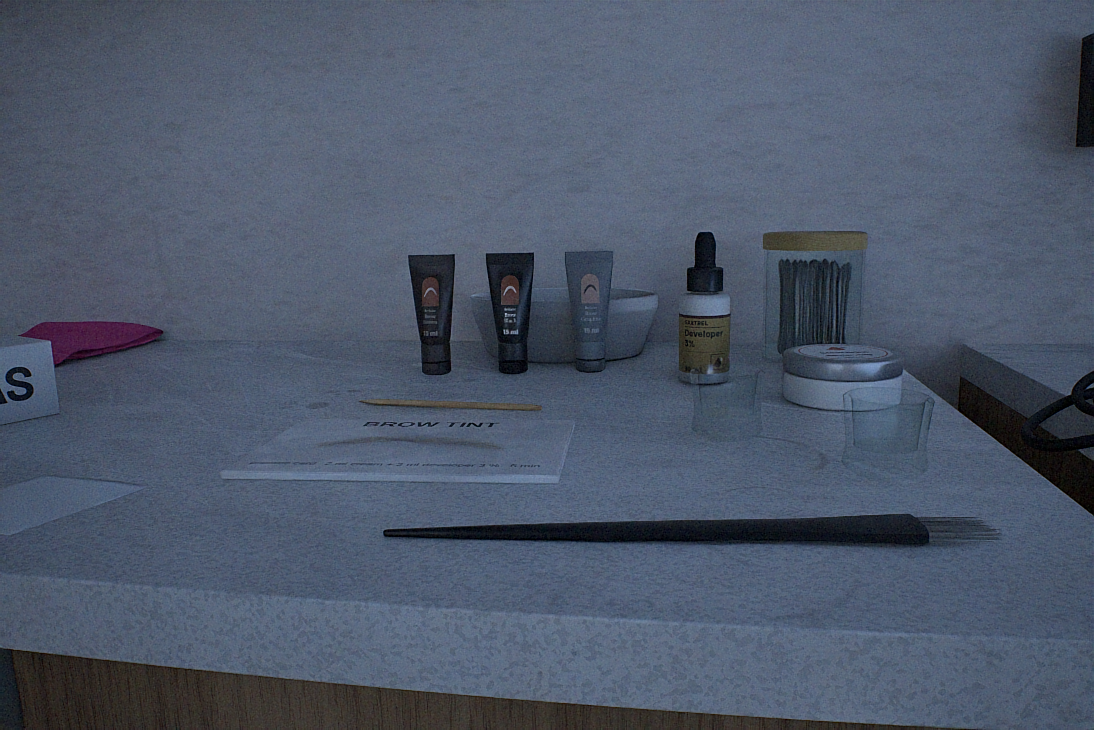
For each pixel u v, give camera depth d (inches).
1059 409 17.73
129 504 12.89
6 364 18.16
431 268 22.80
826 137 26.06
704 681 8.92
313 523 11.98
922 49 25.10
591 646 9.07
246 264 30.23
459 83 27.72
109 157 30.40
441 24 27.46
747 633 8.73
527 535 11.13
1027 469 13.61
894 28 25.13
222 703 11.02
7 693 25.79
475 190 28.29
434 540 11.27
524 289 22.72
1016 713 8.39
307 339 30.36
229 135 29.44
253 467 14.23
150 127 29.90
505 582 9.93
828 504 12.28
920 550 10.51
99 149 30.42
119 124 30.09
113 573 10.32
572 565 10.37
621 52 26.65
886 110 25.61
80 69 29.97
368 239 29.26
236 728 11.06
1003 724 8.44
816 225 26.61
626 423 17.32
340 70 28.32
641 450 15.33
